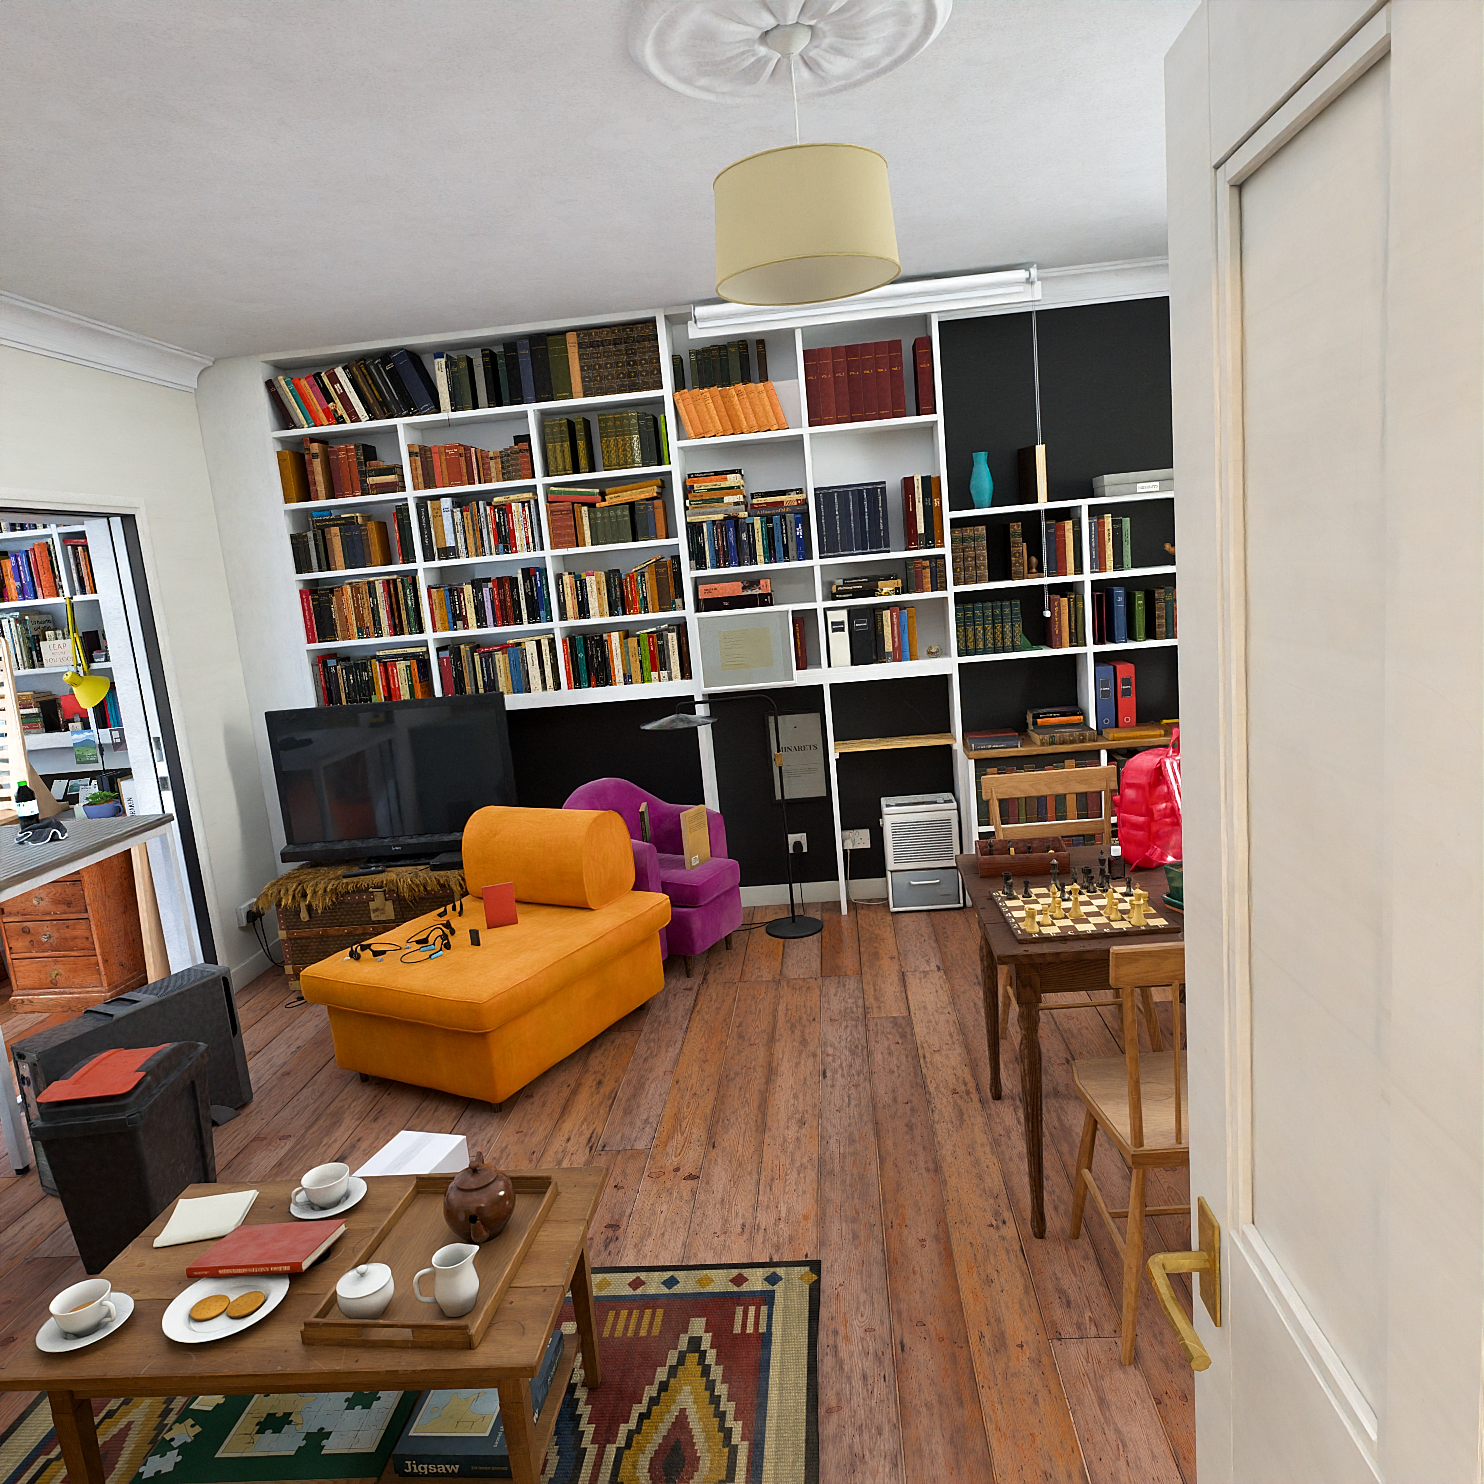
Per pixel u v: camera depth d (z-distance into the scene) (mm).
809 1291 2421
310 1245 1935
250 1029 4241
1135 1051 2011
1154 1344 2178
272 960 4879
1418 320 510
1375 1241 659
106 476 4103
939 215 3608
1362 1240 677
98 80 2183
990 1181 2783
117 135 2439
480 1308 1779
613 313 4539
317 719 4639
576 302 4306
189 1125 2942
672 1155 3047
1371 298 578
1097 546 4581
